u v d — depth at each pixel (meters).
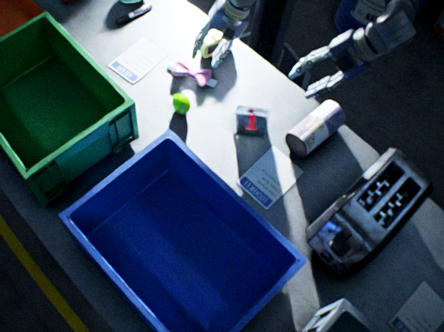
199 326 0.897
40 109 1.171
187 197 1.046
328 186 1.072
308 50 2.419
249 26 2.505
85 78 1.163
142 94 1.210
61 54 1.220
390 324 0.895
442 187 1.992
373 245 0.816
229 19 0.992
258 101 1.199
